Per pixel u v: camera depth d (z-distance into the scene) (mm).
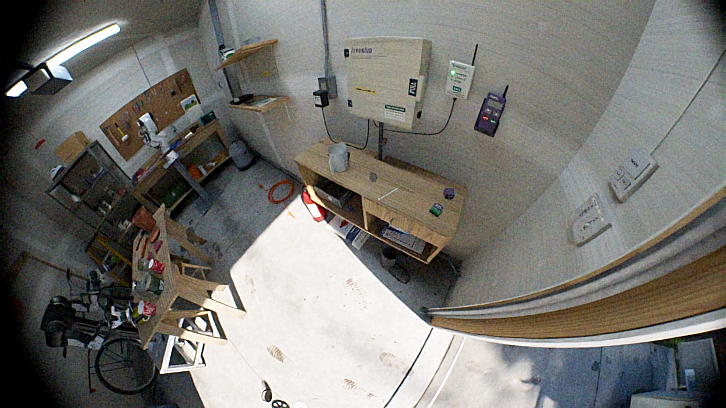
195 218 1426
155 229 519
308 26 485
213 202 1619
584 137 263
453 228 580
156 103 725
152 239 473
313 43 554
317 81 724
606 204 164
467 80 398
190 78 1053
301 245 1376
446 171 733
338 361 775
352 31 454
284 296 1058
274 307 983
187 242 859
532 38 204
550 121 328
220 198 1686
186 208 1514
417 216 615
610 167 160
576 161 311
